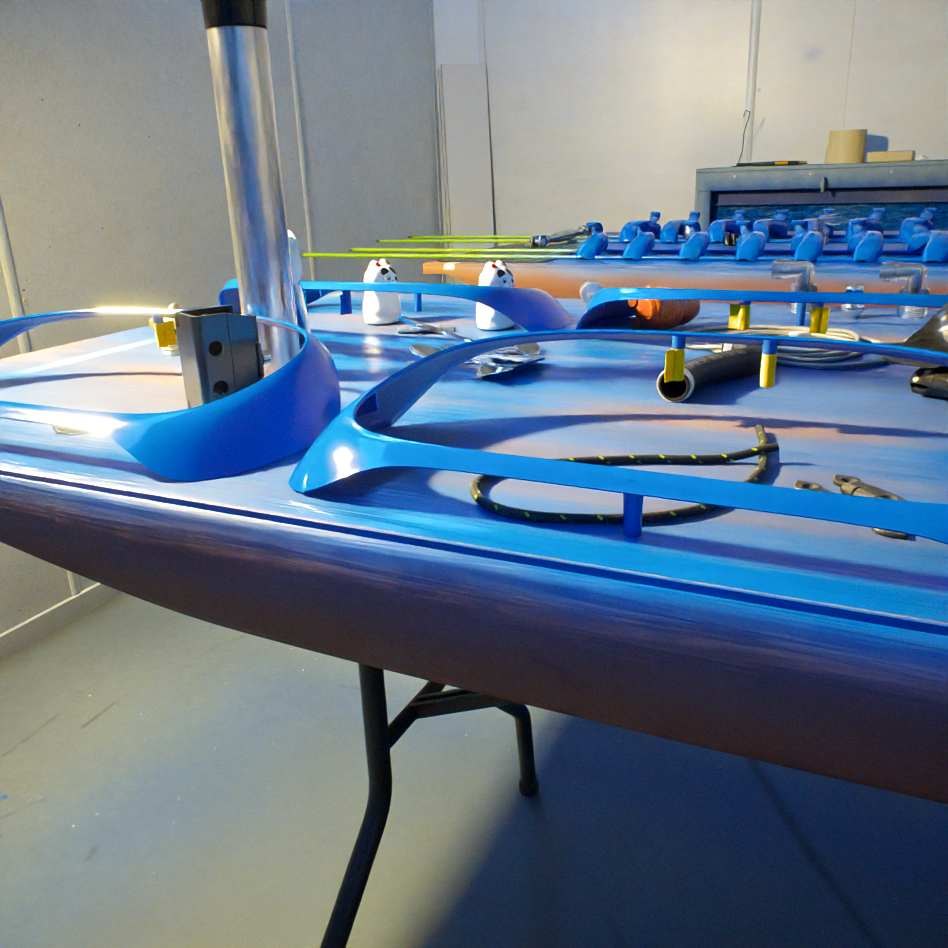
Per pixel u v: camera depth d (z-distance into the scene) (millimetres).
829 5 2674
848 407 625
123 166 1953
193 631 1886
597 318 999
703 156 2968
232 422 547
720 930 1103
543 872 1205
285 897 1180
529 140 3212
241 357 650
